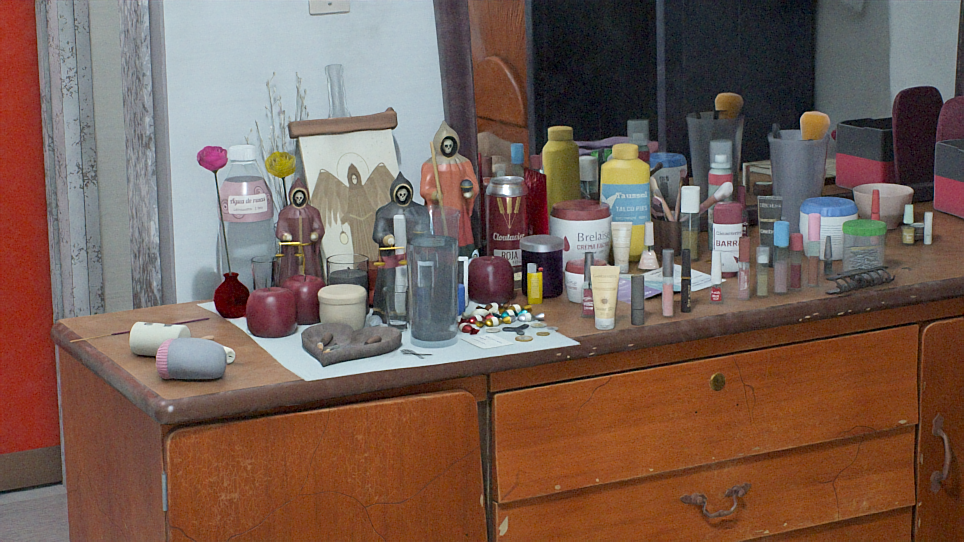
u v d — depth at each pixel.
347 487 3.182
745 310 3.451
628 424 3.406
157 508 3.120
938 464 3.702
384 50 3.657
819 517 3.606
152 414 3.045
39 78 4.718
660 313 3.438
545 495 3.363
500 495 3.317
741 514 3.537
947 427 3.694
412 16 3.667
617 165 3.718
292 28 3.574
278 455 3.127
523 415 3.316
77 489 3.448
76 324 3.412
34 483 4.904
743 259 3.493
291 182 3.561
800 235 3.535
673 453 3.448
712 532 3.515
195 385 3.102
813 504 3.599
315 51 3.601
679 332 3.384
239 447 3.101
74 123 4.660
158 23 3.474
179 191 3.543
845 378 3.581
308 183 3.528
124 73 3.606
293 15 3.571
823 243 3.730
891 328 3.605
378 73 3.660
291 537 3.162
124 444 3.215
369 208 3.562
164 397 3.050
